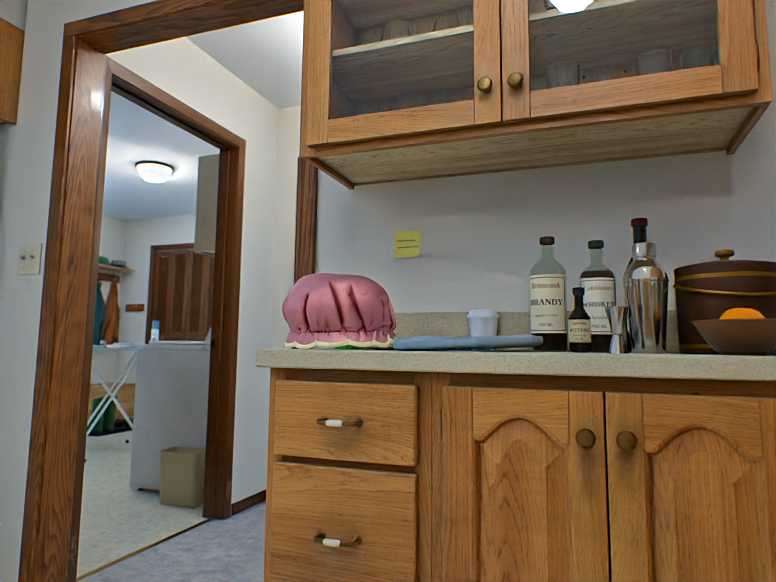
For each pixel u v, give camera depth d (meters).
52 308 1.999
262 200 3.477
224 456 3.040
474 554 1.007
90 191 2.161
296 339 1.216
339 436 1.121
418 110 1.257
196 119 2.890
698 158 1.346
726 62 1.051
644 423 0.936
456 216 1.537
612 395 0.958
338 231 1.656
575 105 1.139
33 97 2.179
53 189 2.063
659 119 1.165
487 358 1.023
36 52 2.203
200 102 2.941
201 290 6.556
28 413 1.999
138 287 6.867
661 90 1.085
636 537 0.921
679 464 0.915
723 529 0.883
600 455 0.953
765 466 0.871
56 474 1.987
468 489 1.022
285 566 1.129
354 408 1.116
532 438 1.000
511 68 1.193
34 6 2.238
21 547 1.919
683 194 1.348
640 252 1.143
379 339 1.215
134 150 4.519
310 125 1.350
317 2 1.383
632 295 1.131
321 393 1.145
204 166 3.668
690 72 1.071
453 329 1.483
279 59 3.053
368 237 1.620
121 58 2.444
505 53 1.202
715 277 1.103
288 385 1.173
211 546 2.604
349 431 1.115
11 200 2.156
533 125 1.185
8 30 2.175
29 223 2.107
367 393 1.111
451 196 1.548
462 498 1.024
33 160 2.139
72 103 2.099
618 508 0.935
